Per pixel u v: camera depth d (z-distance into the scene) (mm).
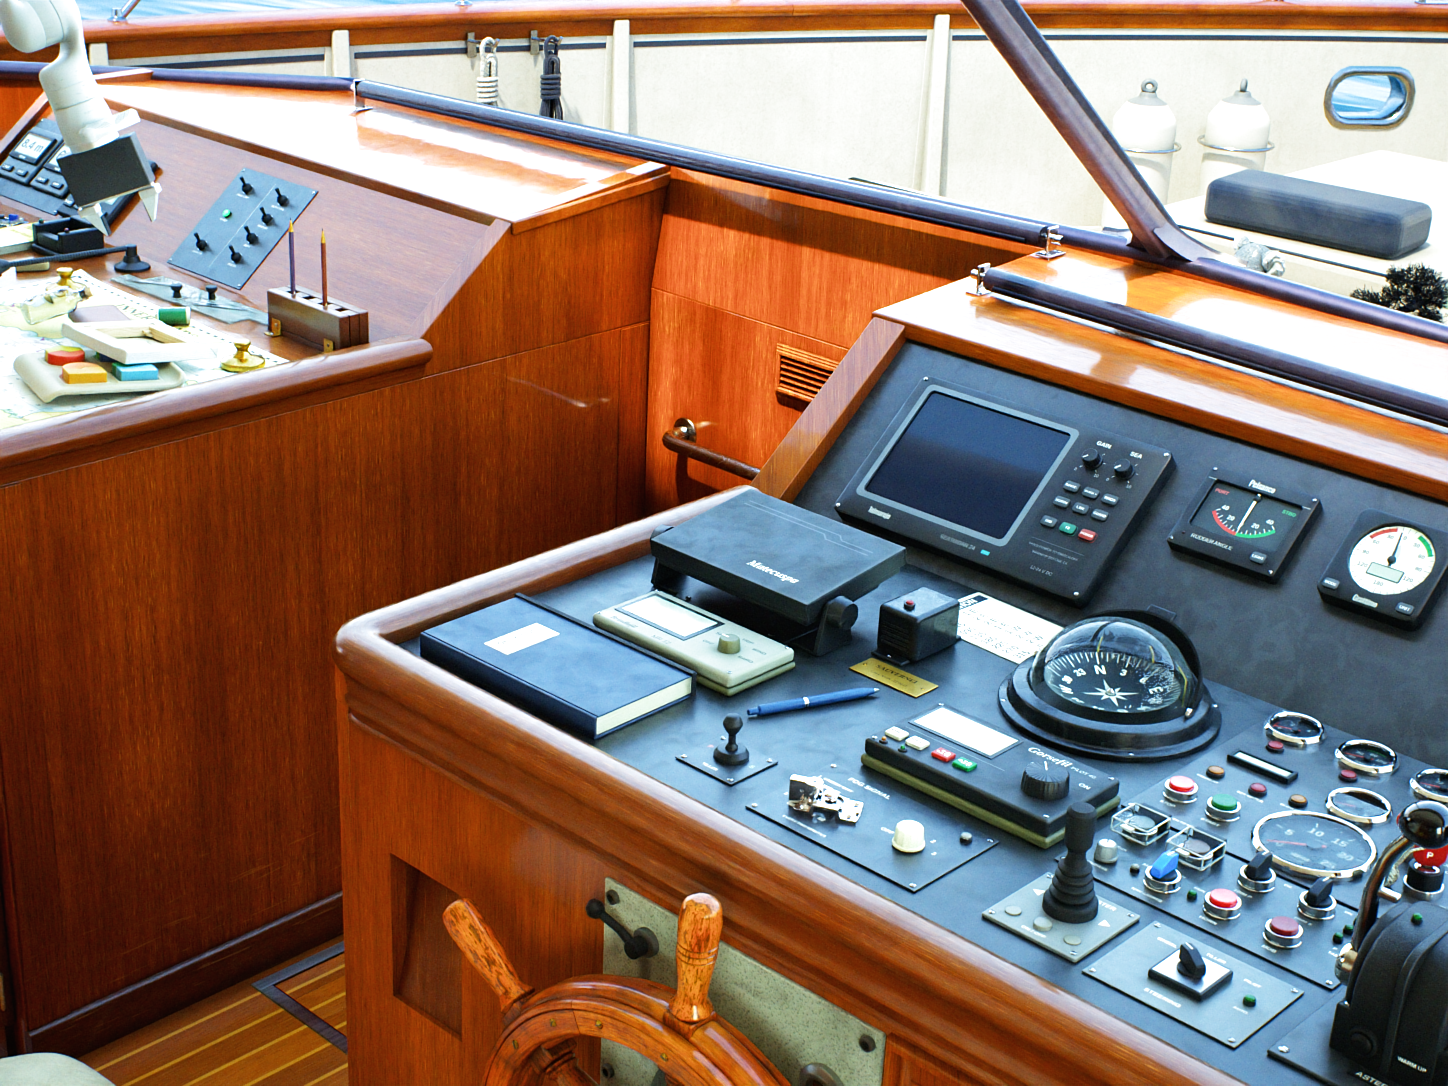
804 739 1983
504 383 3171
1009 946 1679
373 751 2108
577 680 2021
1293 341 2505
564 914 1958
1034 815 1817
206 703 2938
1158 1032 1582
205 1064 2945
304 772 3112
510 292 3124
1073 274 2729
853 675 2113
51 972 2878
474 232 3126
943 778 1877
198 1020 3037
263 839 3092
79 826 2842
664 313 3332
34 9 2911
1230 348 2408
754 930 1766
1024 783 1851
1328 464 2216
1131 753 1971
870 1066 1717
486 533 3238
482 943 1870
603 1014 1737
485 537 3239
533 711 2010
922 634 2133
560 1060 1834
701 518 2293
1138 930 1709
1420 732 2016
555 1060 1836
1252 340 2507
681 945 1662
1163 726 1987
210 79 3924
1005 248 2891
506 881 2008
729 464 3231
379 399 3001
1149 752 1975
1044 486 2337
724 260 3231
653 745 1958
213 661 2925
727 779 1900
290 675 3035
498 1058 1860
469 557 3227
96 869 2885
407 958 2194
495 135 3519
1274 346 2489
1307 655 2111
